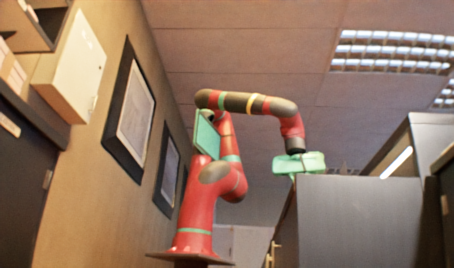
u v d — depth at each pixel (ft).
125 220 7.873
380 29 8.656
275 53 9.836
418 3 7.701
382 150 4.084
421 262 2.733
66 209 5.301
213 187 4.256
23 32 3.407
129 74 7.433
